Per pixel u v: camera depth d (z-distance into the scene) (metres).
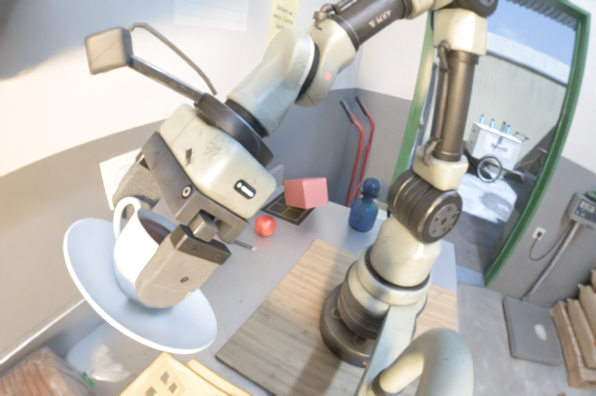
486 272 1.697
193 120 0.159
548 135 3.407
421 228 0.261
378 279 0.320
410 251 0.288
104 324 0.365
